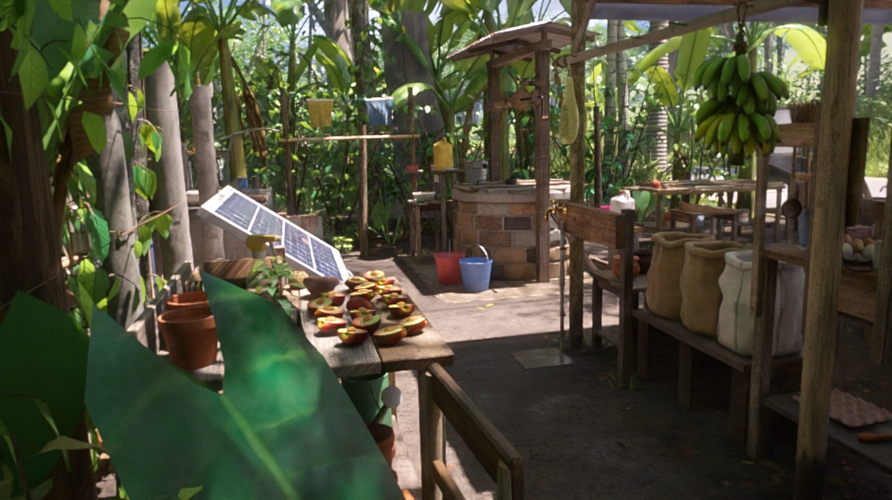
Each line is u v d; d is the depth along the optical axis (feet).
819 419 6.490
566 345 12.437
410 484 5.676
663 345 10.605
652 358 10.596
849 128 6.015
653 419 9.216
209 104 14.205
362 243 22.326
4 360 3.798
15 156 4.447
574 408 9.653
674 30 7.980
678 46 27.761
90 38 5.636
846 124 5.993
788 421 8.482
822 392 6.439
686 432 8.795
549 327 13.677
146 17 6.109
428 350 4.578
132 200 7.747
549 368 11.311
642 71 28.434
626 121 27.327
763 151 6.567
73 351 4.009
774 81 6.410
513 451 3.021
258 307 2.615
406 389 10.553
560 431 8.927
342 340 4.646
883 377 10.498
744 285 8.273
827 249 6.208
